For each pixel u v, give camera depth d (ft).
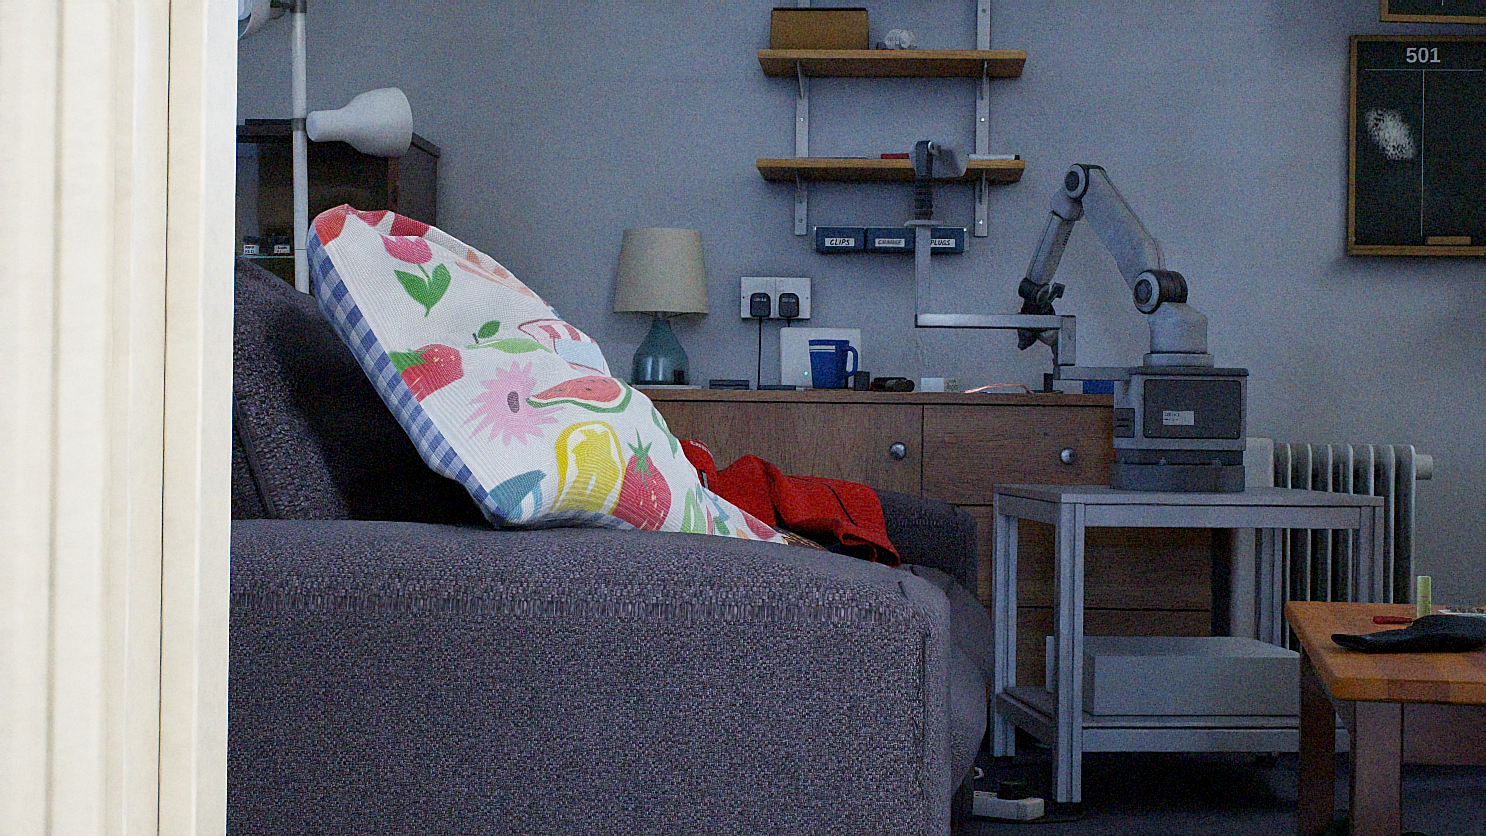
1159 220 15.525
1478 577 15.359
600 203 15.806
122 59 2.184
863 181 15.673
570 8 15.827
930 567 11.198
